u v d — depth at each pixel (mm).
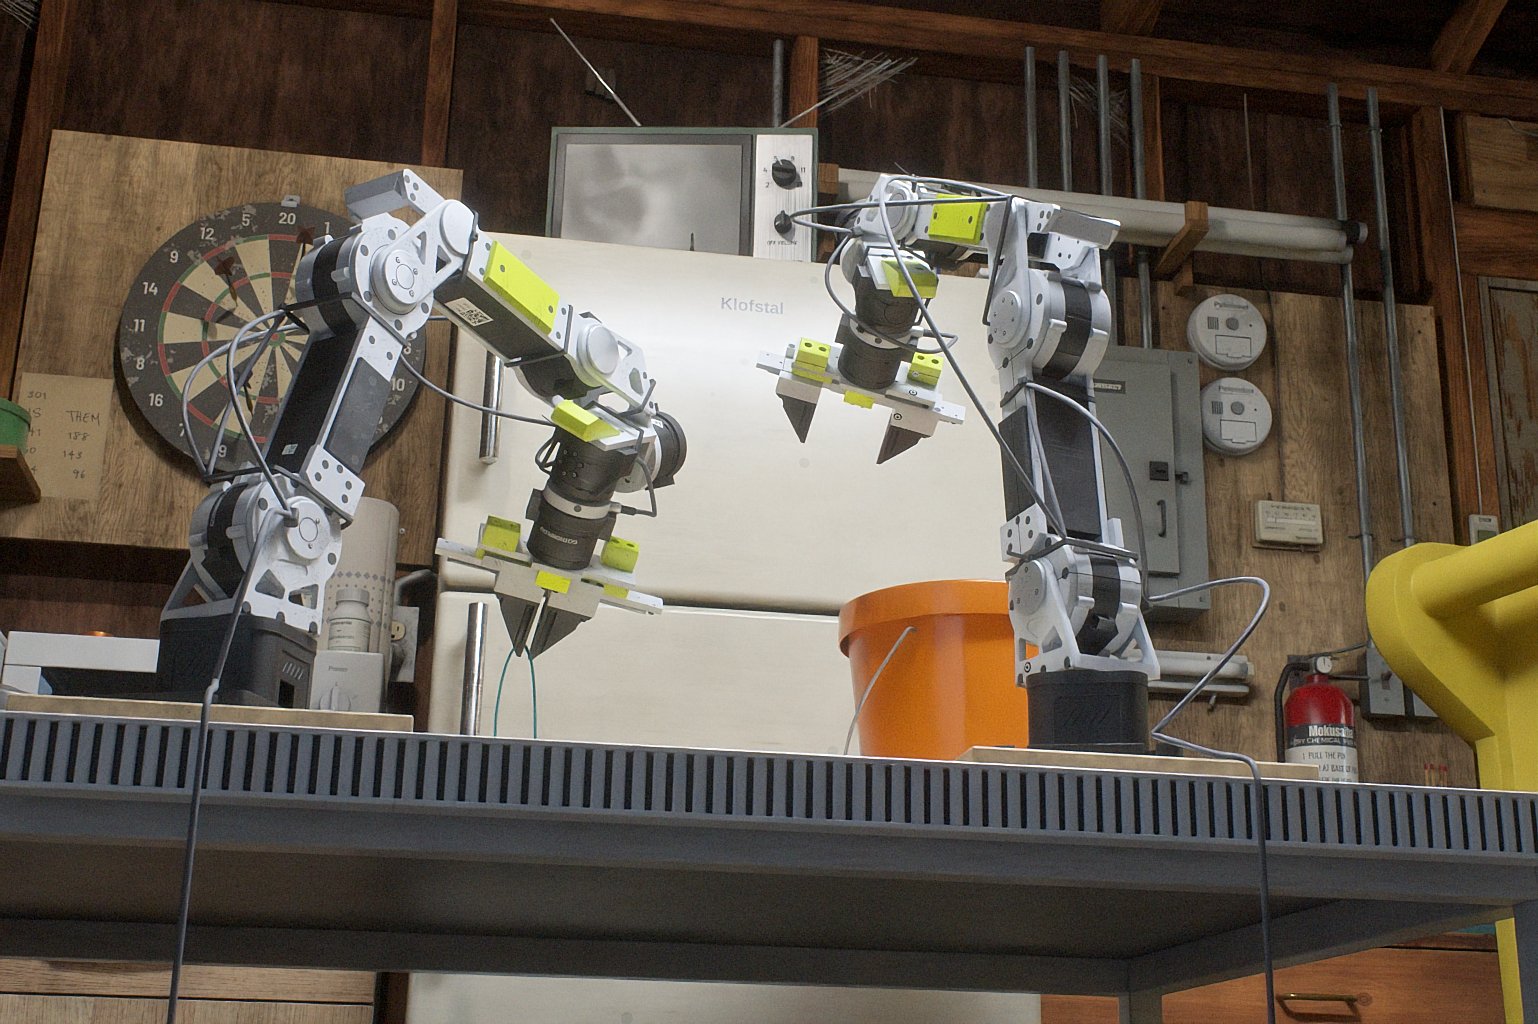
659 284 2477
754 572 2384
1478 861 1354
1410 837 1333
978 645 1895
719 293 2488
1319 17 3759
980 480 2474
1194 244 3338
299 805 1223
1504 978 2406
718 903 1764
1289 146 3705
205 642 1348
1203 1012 2743
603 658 2319
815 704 2347
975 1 3678
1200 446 3255
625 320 2454
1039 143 3610
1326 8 3742
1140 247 3426
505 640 2304
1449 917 1492
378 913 1877
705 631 2351
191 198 3177
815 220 2791
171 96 3335
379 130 3384
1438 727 3278
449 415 3251
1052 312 1576
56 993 2263
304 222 3158
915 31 3531
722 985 2229
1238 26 3767
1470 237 3608
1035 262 3377
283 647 1362
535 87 3462
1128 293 3424
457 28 3470
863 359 1894
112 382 3062
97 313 3092
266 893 1752
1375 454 3414
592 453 1714
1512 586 2355
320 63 3402
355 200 1582
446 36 3362
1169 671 3156
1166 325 3418
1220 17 3757
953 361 1492
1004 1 3690
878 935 1979
